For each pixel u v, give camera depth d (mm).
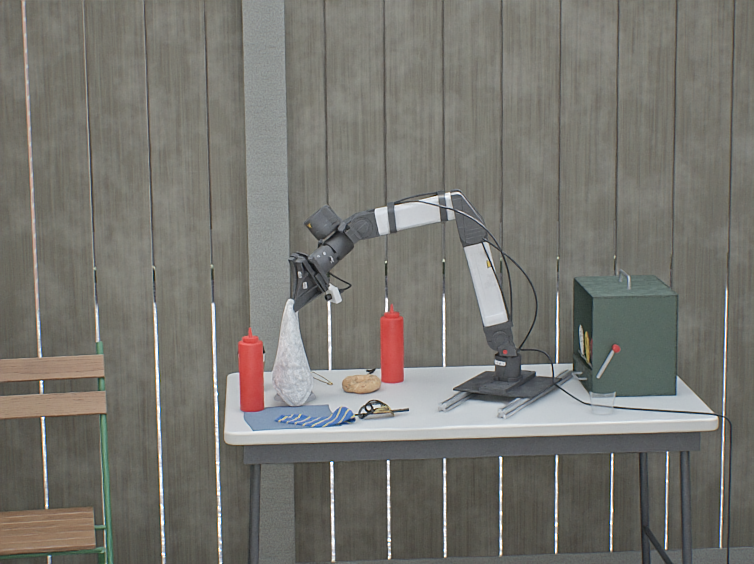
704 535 4776
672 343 4249
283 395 4199
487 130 4544
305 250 4567
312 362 4620
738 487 4758
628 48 4531
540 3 4496
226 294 4573
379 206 4560
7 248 4515
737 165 4603
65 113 4465
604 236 4613
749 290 4664
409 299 4608
